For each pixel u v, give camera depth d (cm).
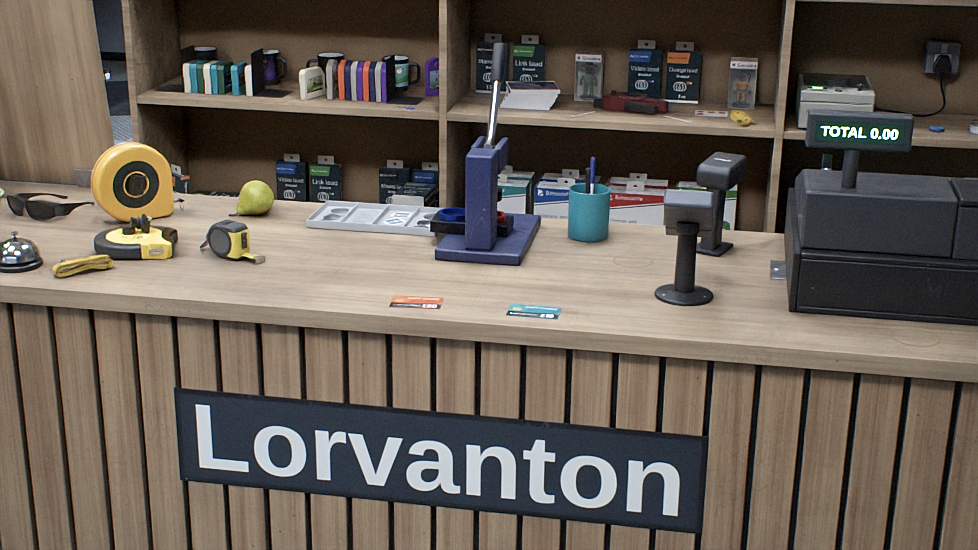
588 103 388.3
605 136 402.4
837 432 214.1
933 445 211.9
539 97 379.2
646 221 385.6
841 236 220.7
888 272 219.2
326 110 380.4
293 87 404.2
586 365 218.3
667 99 391.1
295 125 419.5
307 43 410.0
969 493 213.4
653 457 221.3
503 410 223.7
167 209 269.9
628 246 256.5
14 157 290.6
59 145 287.1
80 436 240.9
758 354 211.0
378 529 235.8
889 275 219.3
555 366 219.4
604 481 224.4
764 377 213.3
